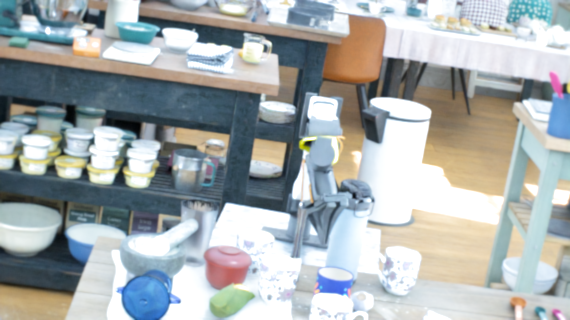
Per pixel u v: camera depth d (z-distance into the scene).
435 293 2.831
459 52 7.364
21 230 4.340
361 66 7.160
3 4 4.261
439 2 7.956
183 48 4.409
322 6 5.881
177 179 4.364
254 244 2.706
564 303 2.894
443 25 7.461
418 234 5.775
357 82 7.243
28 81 4.182
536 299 2.893
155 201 4.303
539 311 2.800
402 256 2.830
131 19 4.529
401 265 2.747
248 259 2.632
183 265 2.586
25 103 5.496
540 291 4.715
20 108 6.905
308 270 2.852
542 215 4.348
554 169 4.299
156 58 4.281
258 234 2.787
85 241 4.569
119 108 4.218
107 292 2.532
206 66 4.190
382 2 8.357
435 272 5.284
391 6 8.203
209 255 2.619
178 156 4.342
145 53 4.221
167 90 4.202
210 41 5.449
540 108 4.542
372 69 7.195
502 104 9.257
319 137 2.568
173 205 4.310
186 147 6.076
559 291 4.772
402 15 7.852
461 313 2.730
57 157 4.343
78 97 4.202
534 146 4.541
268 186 5.828
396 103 5.803
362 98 7.301
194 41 4.438
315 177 2.614
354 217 2.718
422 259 5.428
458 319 2.692
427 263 5.385
